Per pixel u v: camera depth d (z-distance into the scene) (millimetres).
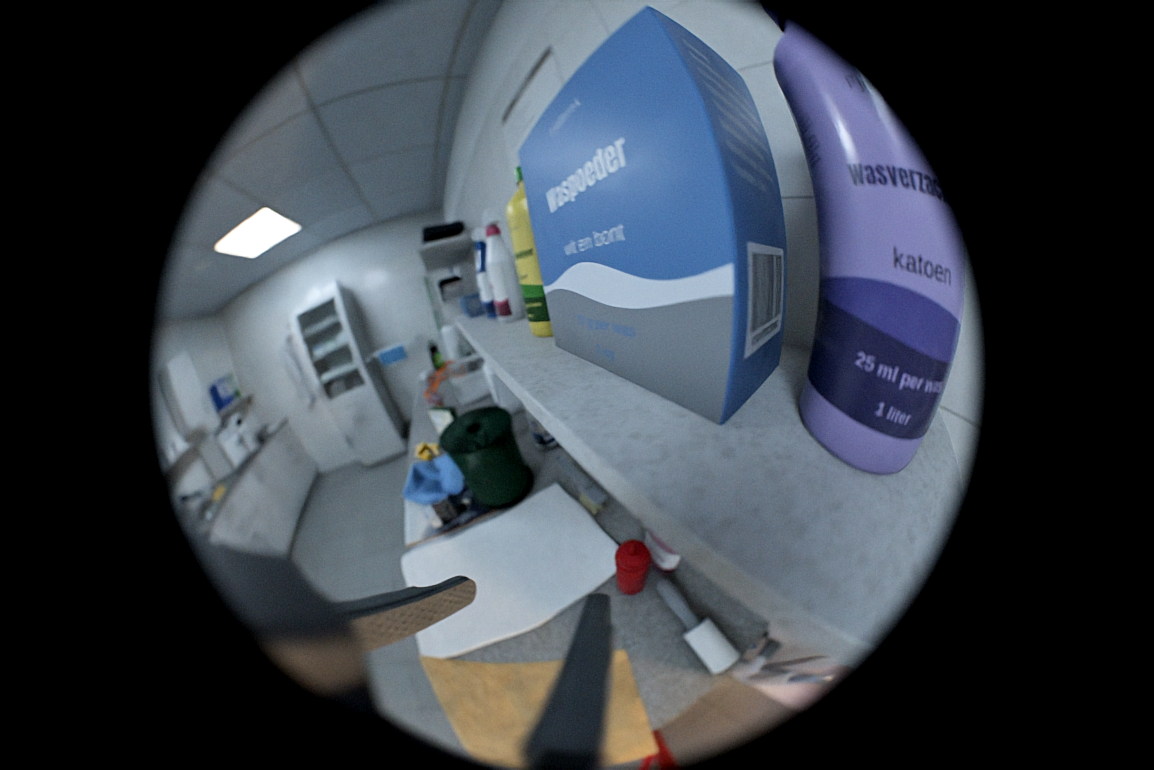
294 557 736
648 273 113
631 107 67
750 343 94
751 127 59
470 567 397
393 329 2131
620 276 133
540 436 746
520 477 595
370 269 1818
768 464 72
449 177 1261
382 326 2056
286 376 1481
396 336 2168
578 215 144
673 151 67
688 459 90
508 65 278
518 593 340
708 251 78
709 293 86
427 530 495
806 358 136
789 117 62
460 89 526
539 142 142
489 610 301
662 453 97
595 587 338
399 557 1076
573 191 137
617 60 50
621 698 119
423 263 1190
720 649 139
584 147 107
